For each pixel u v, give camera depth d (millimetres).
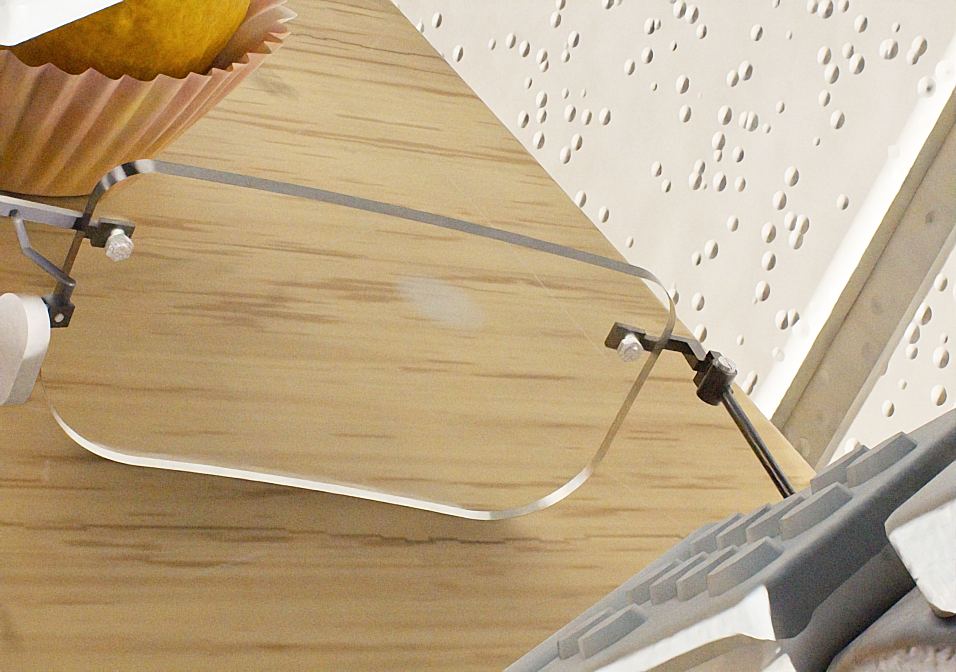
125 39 200
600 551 200
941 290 248
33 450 176
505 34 319
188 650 162
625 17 297
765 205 273
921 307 250
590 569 196
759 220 273
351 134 257
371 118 264
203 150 237
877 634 64
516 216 257
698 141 283
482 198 257
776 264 270
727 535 83
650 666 74
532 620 185
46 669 153
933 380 248
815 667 68
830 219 263
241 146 242
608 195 298
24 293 163
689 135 285
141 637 161
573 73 305
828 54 265
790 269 268
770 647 69
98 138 205
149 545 172
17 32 87
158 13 200
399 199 247
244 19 233
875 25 259
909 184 256
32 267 201
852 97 261
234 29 219
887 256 260
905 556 63
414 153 260
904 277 258
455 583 185
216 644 164
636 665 74
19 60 192
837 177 263
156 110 205
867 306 263
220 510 180
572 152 305
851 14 262
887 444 77
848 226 261
